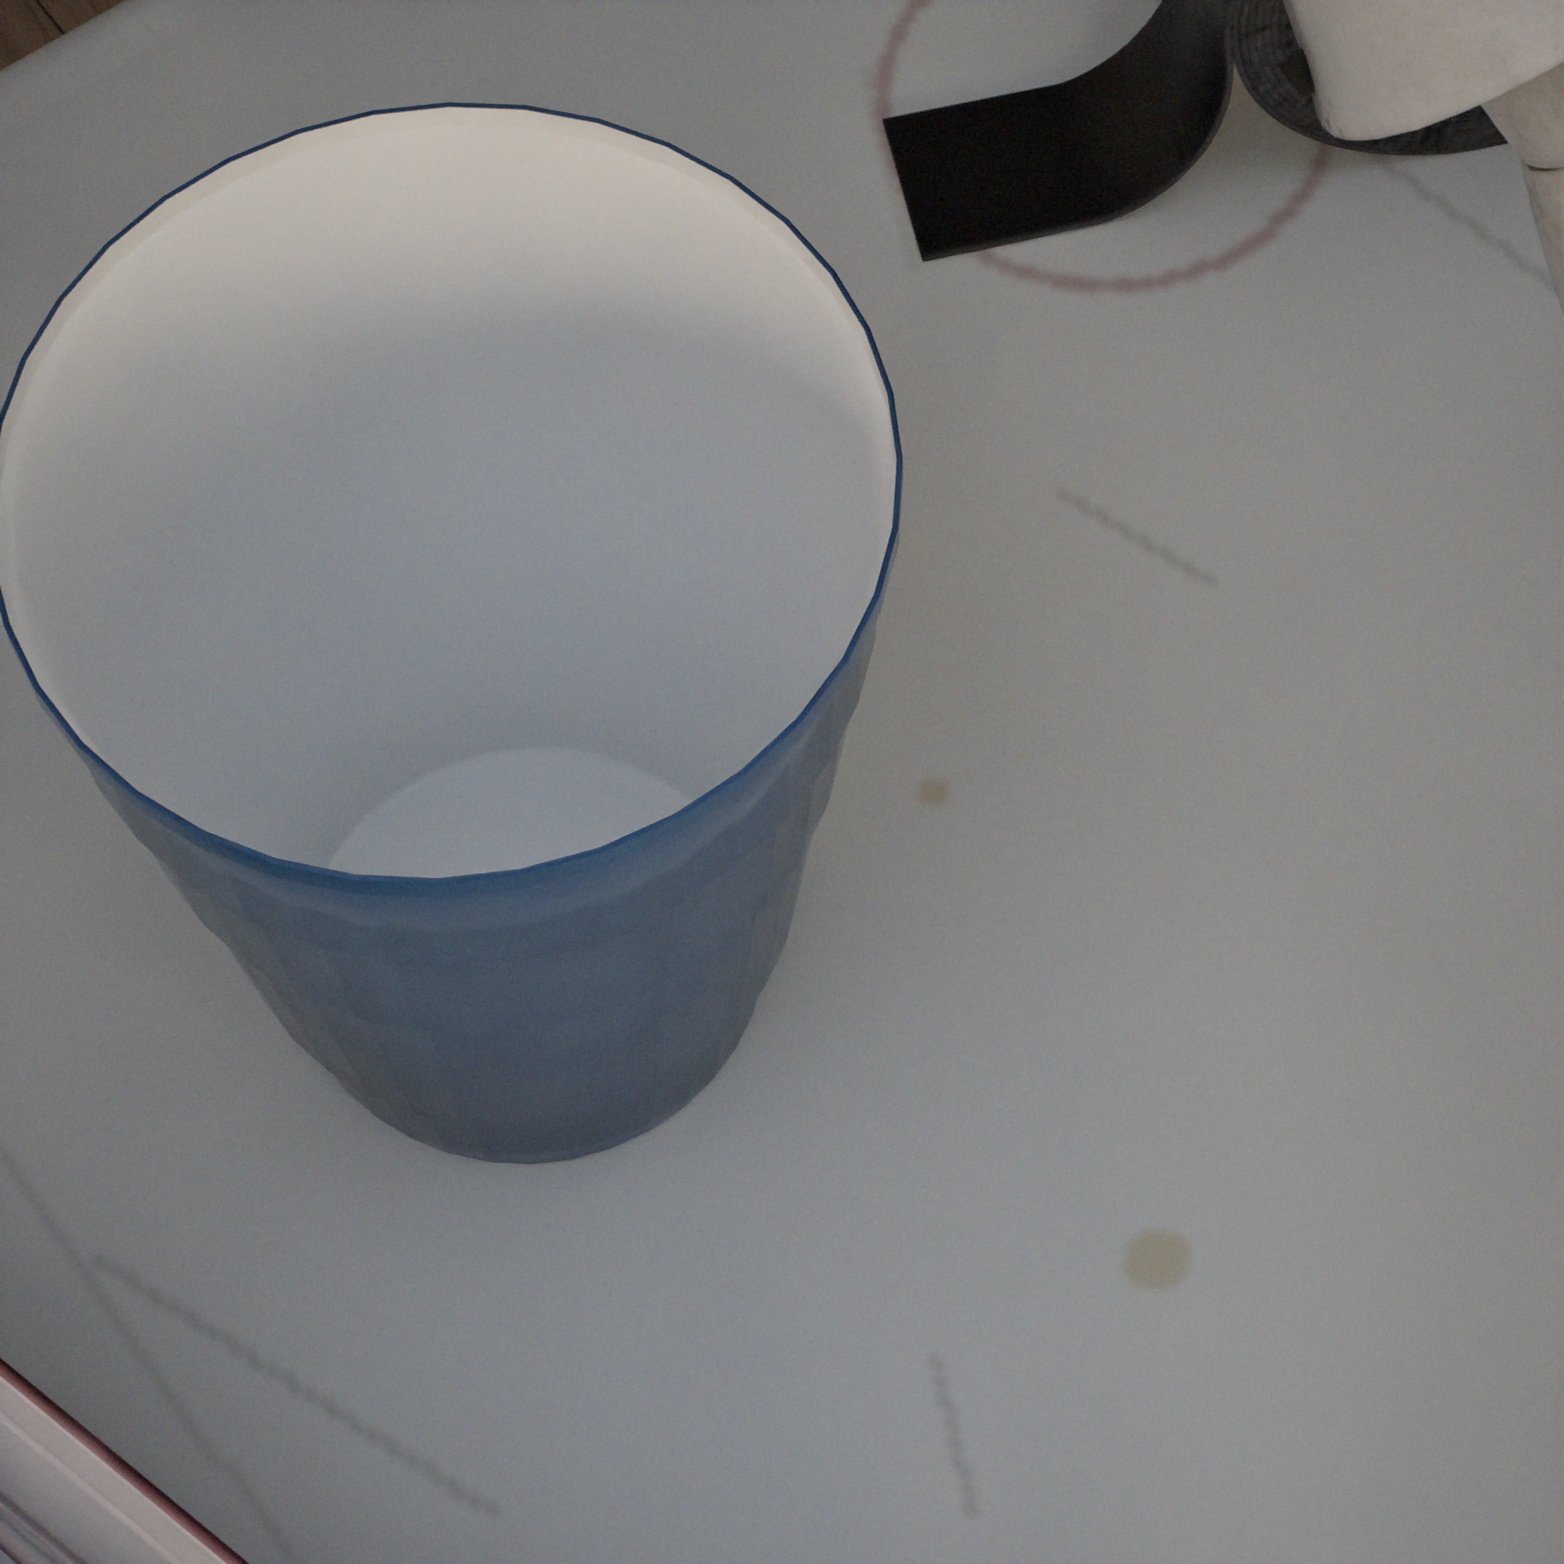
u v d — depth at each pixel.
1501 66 0.394
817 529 0.541
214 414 0.544
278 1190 0.590
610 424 0.562
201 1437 0.575
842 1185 0.588
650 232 0.530
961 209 0.655
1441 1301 0.578
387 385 0.557
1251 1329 0.577
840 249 0.654
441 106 0.521
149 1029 0.601
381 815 0.614
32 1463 0.521
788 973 0.602
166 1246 0.587
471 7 0.676
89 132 0.668
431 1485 0.571
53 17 1.599
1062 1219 0.585
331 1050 0.555
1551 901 0.603
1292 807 0.611
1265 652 0.622
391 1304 0.582
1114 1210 0.585
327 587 0.579
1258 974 0.600
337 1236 0.587
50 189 0.663
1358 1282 0.580
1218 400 0.641
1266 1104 0.591
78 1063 0.599
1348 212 0.655
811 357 0.523
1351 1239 0.582
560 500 0.576
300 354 0.546
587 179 0.526
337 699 0.595
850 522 0.525
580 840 0.611
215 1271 0.585
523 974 0.508
